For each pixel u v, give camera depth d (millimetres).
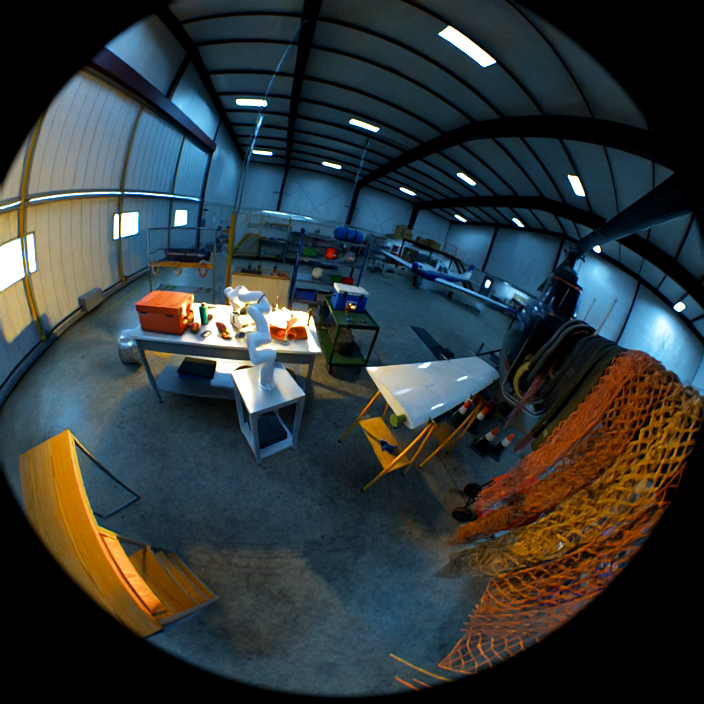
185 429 1513
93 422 936
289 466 1583
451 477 1704
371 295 7013
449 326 6257
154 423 1389
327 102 4888
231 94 3715
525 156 3952
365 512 1314
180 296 1454
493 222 13397
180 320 1361
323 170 13463
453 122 4354
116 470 772
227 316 1865
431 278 10566
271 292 3462
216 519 932
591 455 303
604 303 5473
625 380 279
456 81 2238
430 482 1646
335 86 3845
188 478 1124
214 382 1905
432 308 7680
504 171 5915
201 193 6879
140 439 1166
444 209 15735
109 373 1515
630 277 3444
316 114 5816
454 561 528
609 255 4585
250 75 2899
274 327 1750
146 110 1421
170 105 1941
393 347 4084
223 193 9897
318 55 2290
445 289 13653
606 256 4876
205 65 1731
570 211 4625
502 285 13157
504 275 13156
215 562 614
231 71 2437
